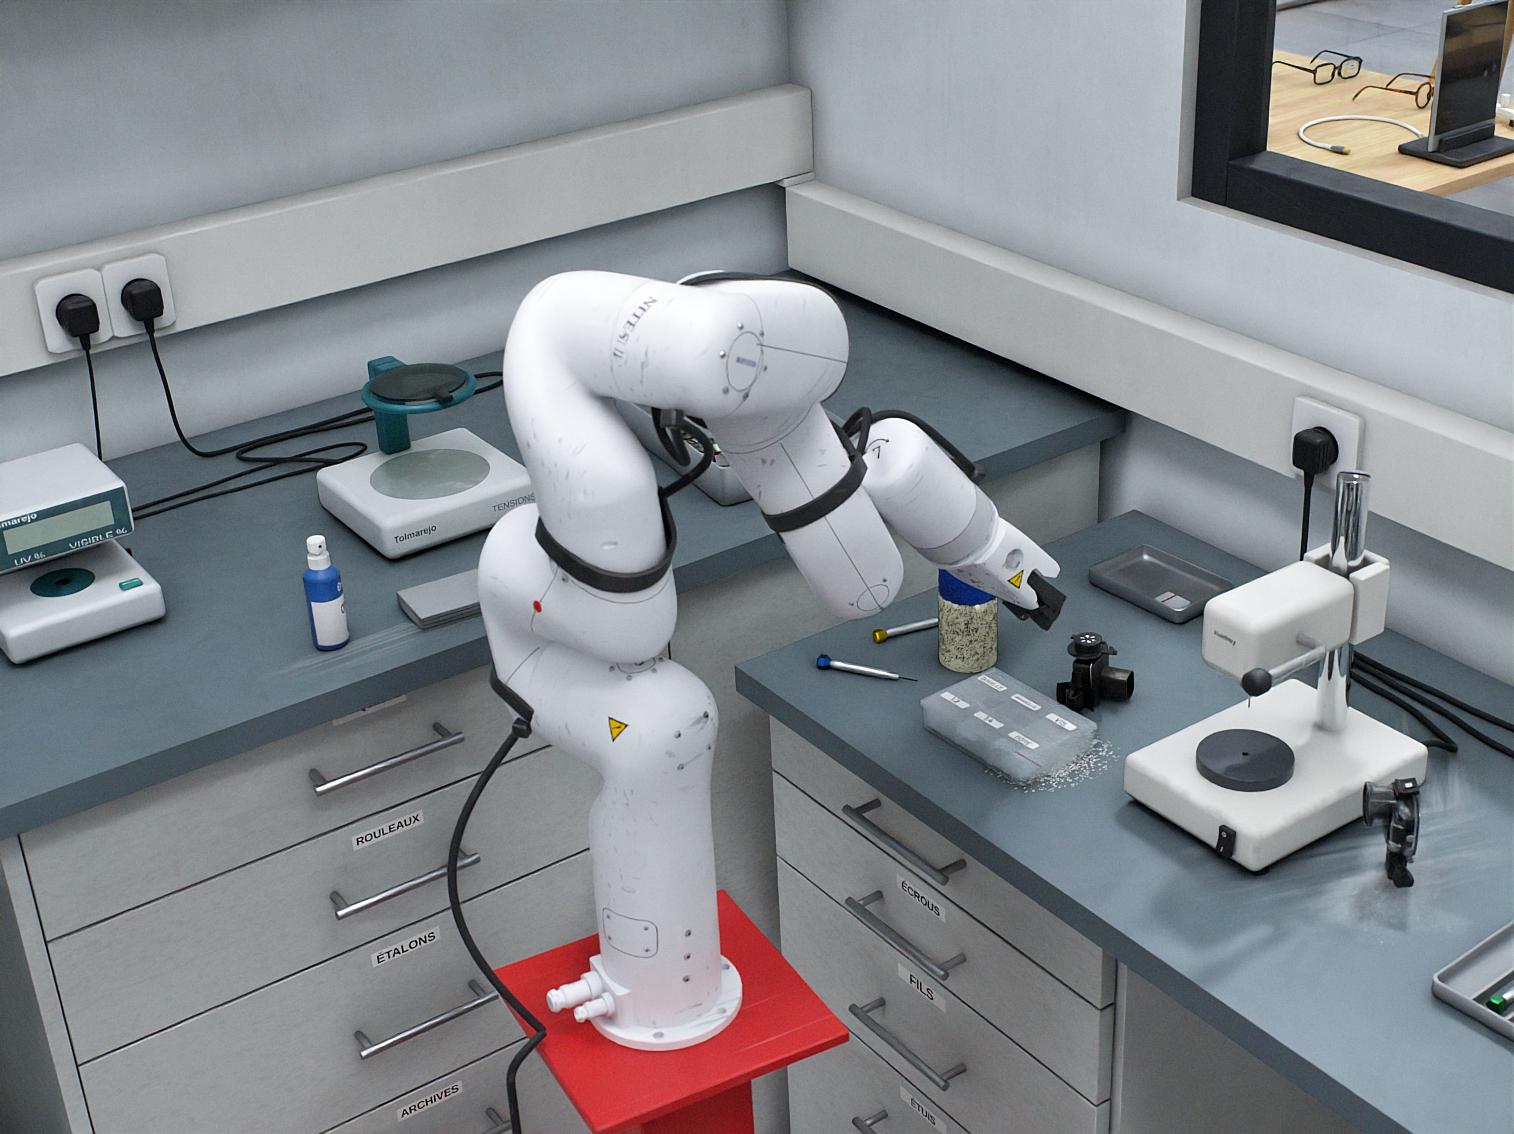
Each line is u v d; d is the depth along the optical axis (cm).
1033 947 186.4
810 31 263.1
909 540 173.1
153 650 193.1
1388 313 199.2
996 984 193.5
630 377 137.3
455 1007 211.9
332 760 192.3
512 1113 161.9
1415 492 196.5
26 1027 194.4
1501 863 173.8
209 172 229.2
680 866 155.5
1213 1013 161.2
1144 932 167.9
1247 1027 158.2
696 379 134.4
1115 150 223.6
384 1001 206.1
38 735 180.4
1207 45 210.8
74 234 223.0
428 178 239.5
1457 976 160.6
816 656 210.2
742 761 223.4
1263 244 209.9
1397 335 199.1
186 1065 195.0
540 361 139.3
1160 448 231.9
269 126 231.4
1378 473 199.7
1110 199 226.6
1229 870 174.8
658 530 143.9
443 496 208.4
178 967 190.6
